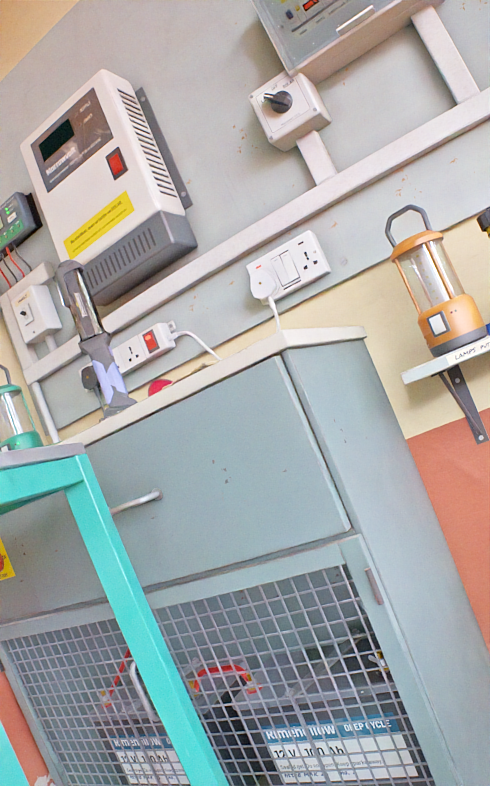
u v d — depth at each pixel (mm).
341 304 1075
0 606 1121
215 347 1215
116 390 1089
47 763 1104
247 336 1177
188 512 834
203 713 1021
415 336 1018
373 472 843
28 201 1381
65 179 1194
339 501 735
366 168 973
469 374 982
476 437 985
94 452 906
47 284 1395
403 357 1034
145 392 1317
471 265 955
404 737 836
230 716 1069
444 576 951
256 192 1105
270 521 772
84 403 1388
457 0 881
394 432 1005
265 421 756
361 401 917
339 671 938
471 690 863
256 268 1096
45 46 1311
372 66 965
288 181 1071
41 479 591
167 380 1165
